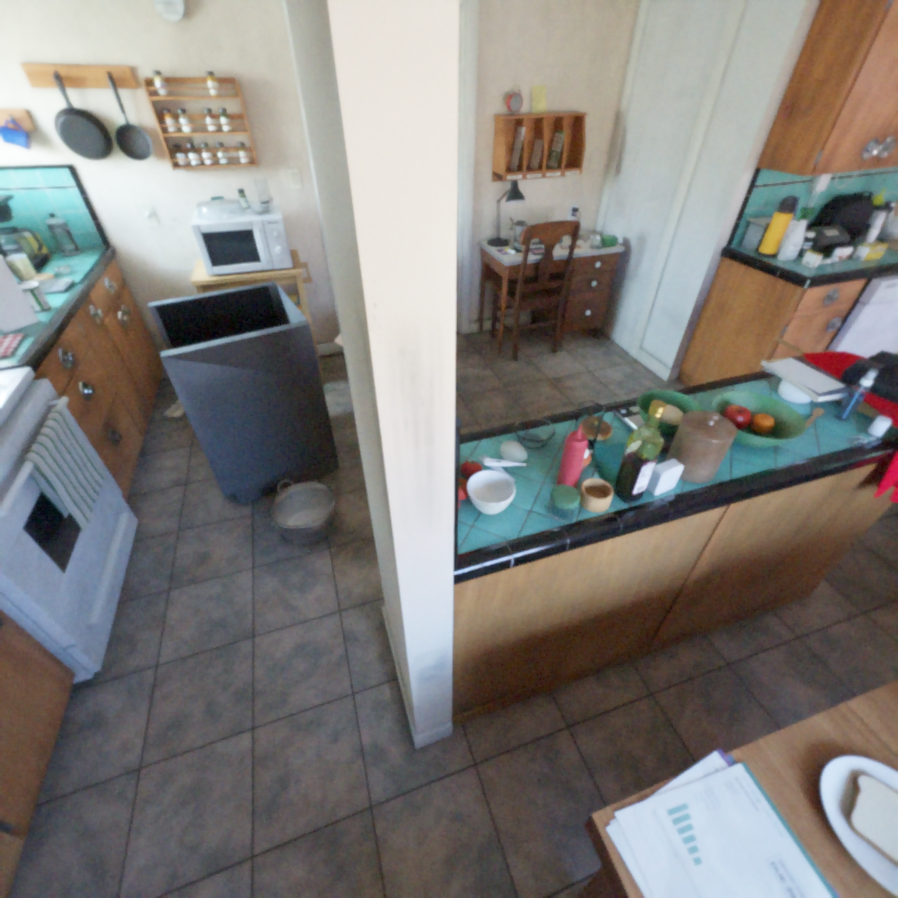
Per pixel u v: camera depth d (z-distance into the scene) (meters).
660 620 1.626
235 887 1.304
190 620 1.912
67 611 1.569
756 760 0.887
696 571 1.446
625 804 0.834
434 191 0.521
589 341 3.824
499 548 1.056
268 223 2.603
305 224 3.061
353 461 2.671
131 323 2.869
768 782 0.861
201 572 2.091
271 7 2.417
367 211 0.511
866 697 0.976
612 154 3.395
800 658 1.791
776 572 1.697
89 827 1.408
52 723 1.489
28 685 1.421
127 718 1.633
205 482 2.540
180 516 2.352
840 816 0.817
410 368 0.652
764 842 0.794
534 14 2.783
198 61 2.451
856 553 2.170
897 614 1.936
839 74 2.101
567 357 3.617
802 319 2.556
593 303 3.600
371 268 0.550
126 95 2.445
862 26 1.999
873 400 1.425
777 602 1.906
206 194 2.798
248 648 1.819
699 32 2.595
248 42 2.467
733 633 1.866
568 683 1.707
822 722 0.938
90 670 1.687
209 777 1.497
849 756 0.894
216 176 2.761
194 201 2.801
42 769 1.412
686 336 3.142
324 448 2.469
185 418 2.999
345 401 3.149
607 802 1.444
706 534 1.321
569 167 3.230
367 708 1.649
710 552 1.391
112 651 1.816
